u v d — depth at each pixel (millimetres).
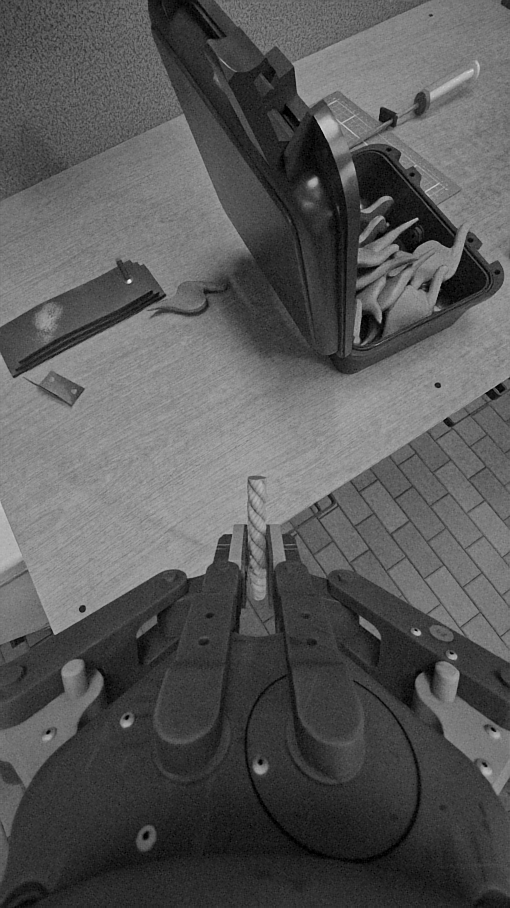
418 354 412
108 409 412
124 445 399
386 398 399
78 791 52
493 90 531
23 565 456
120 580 358
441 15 589
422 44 570
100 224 493
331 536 1230
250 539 149
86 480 389
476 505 1237
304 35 551
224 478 382
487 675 71
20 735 67
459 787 52
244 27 502
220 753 57
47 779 54
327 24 555
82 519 378
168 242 478
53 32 409
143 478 387
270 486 378
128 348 434
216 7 181
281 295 322
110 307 424
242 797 51
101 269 471
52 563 366
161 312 446
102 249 480
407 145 503
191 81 207
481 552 1190
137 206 499
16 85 429
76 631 86
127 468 391
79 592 357
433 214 378
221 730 60
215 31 181
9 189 514
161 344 433
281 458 386
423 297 367
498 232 456
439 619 1140
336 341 294
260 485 140
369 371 409
